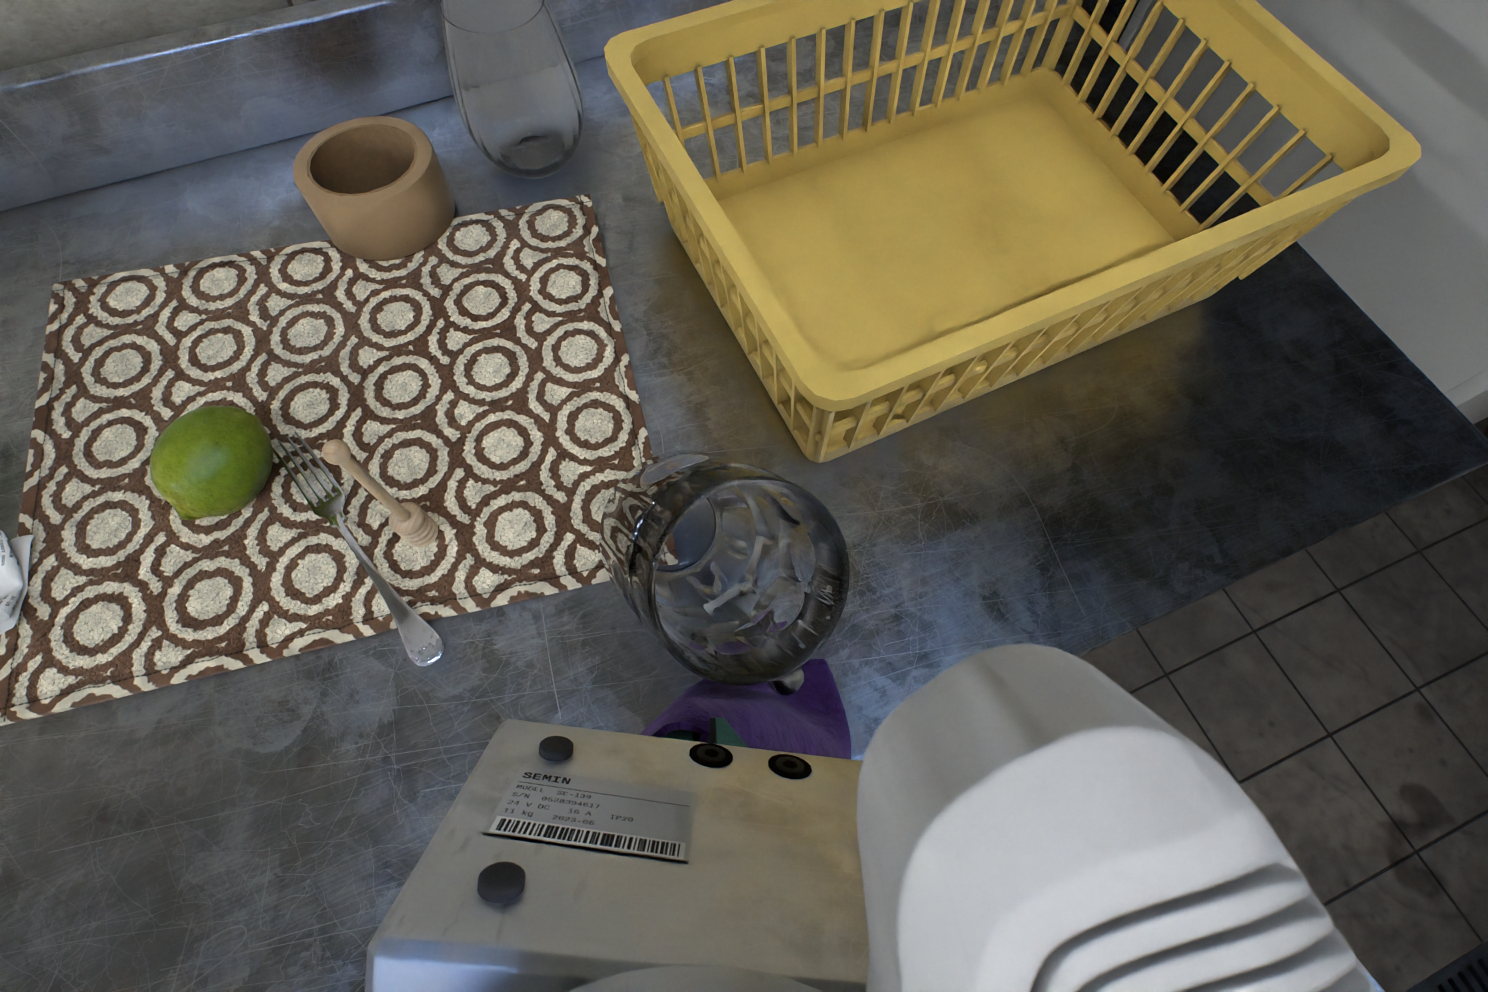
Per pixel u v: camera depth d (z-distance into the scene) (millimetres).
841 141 557
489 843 101
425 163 497
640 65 445
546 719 404
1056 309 360
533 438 469
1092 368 503
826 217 546
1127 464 473
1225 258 449
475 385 484
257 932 361
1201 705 1253
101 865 372
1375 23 861
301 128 571
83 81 492
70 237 532
